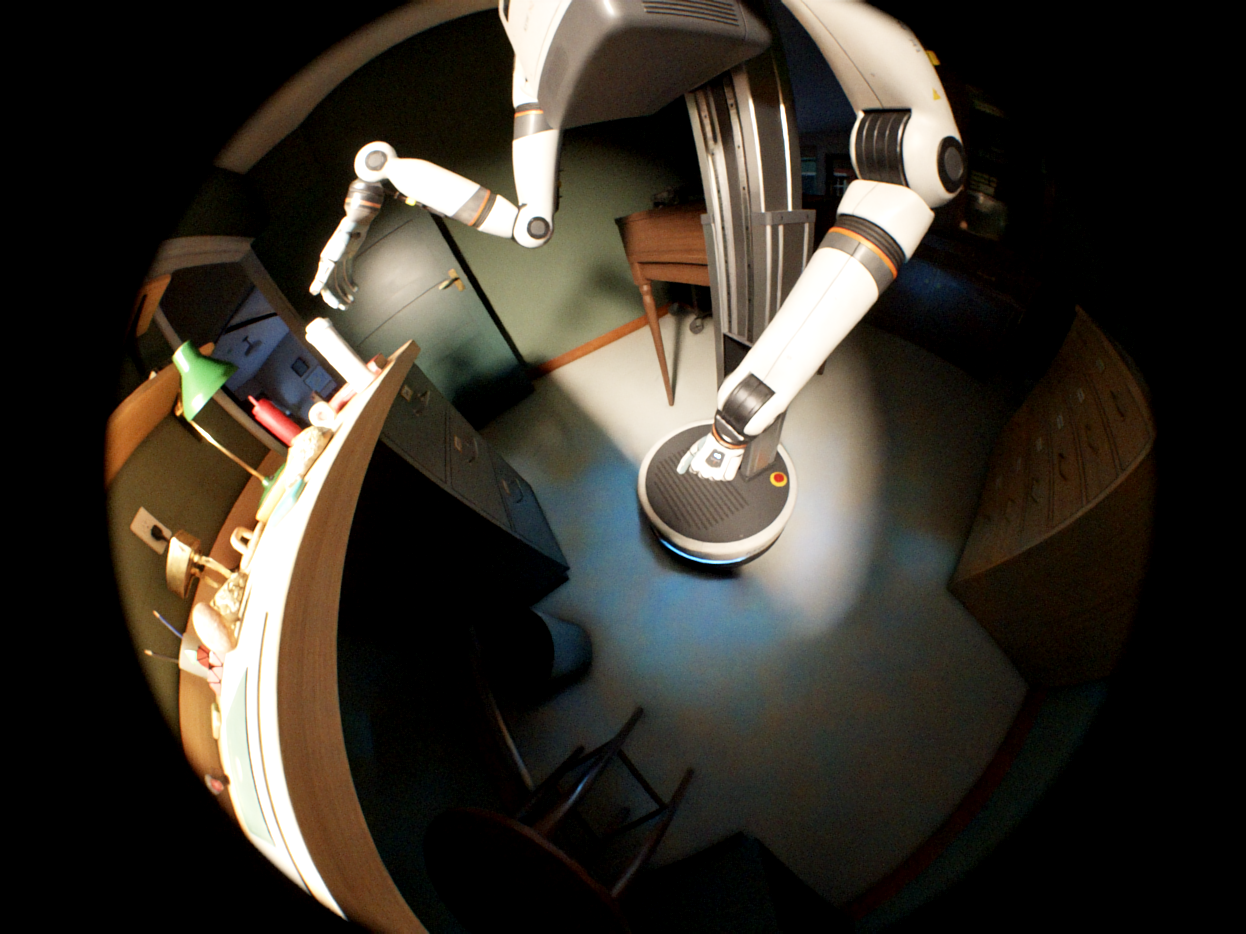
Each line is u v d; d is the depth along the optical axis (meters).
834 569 0.731
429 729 0.477
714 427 0.347
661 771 0.516
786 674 0.601
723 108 0.142
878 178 0.085
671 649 0.744
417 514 0.440
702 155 0.224
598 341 2.060
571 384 1.858
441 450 0.529
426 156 0.633
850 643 0.584
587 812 0.454
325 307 0.769
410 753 0.363
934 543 0.628
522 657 0.729
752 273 0.325
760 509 0.682
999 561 0.319
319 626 0.090
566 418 1.612
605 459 1.308
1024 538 0.254
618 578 0.936
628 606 0.865
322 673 0.073
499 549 0.642
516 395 1.900
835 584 0.703
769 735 0.509
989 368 0.773
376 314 0.995
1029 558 0.224
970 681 0.321
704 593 0.824
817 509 0.869
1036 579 0.200
